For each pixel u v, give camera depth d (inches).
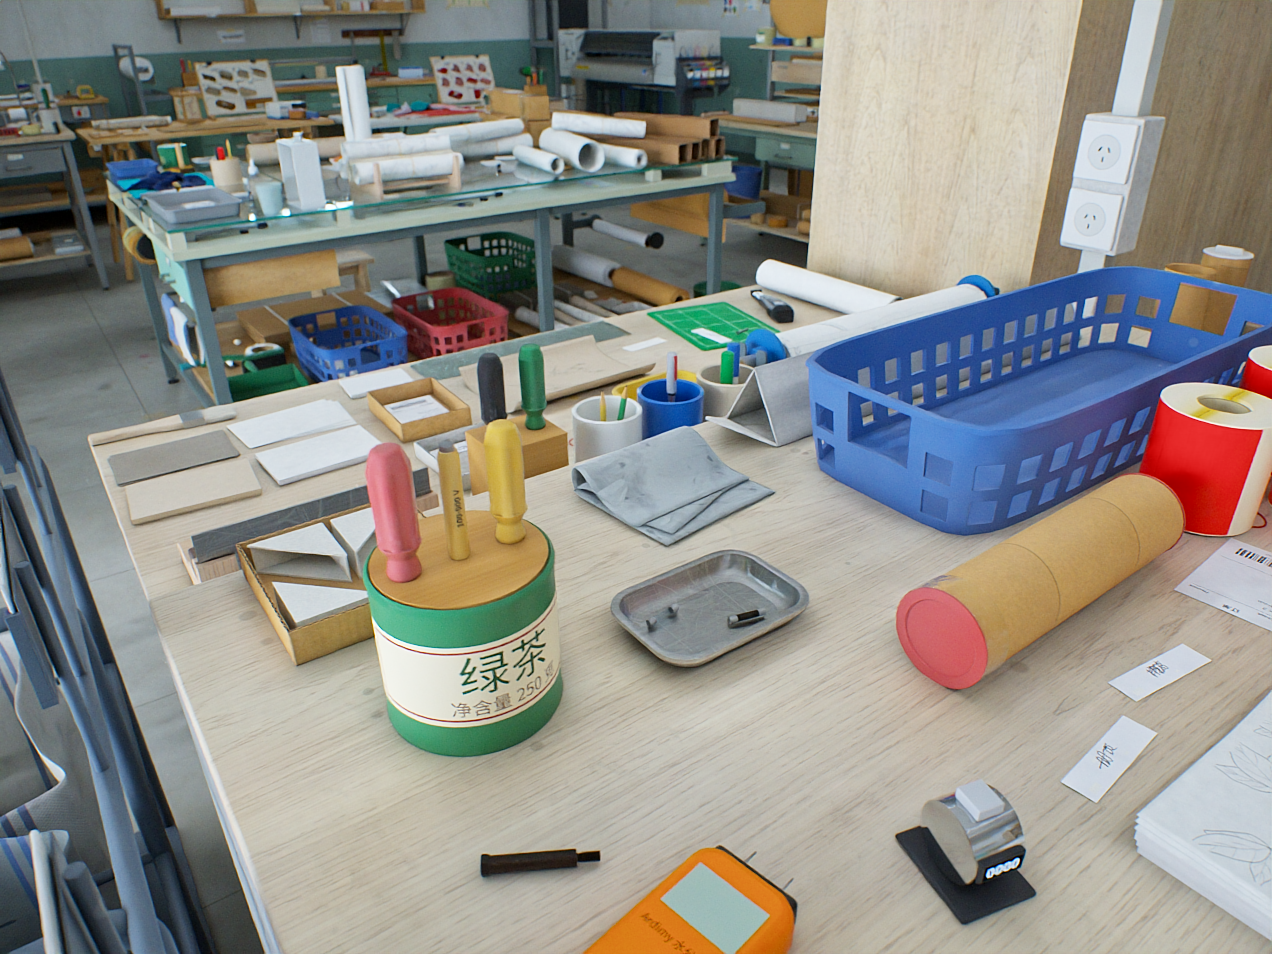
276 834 19.62
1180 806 19.16
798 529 30.98
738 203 145.72
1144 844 18.67
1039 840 19.25
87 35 252.89
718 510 31.94
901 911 17.78
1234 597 27.04
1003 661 23.33
